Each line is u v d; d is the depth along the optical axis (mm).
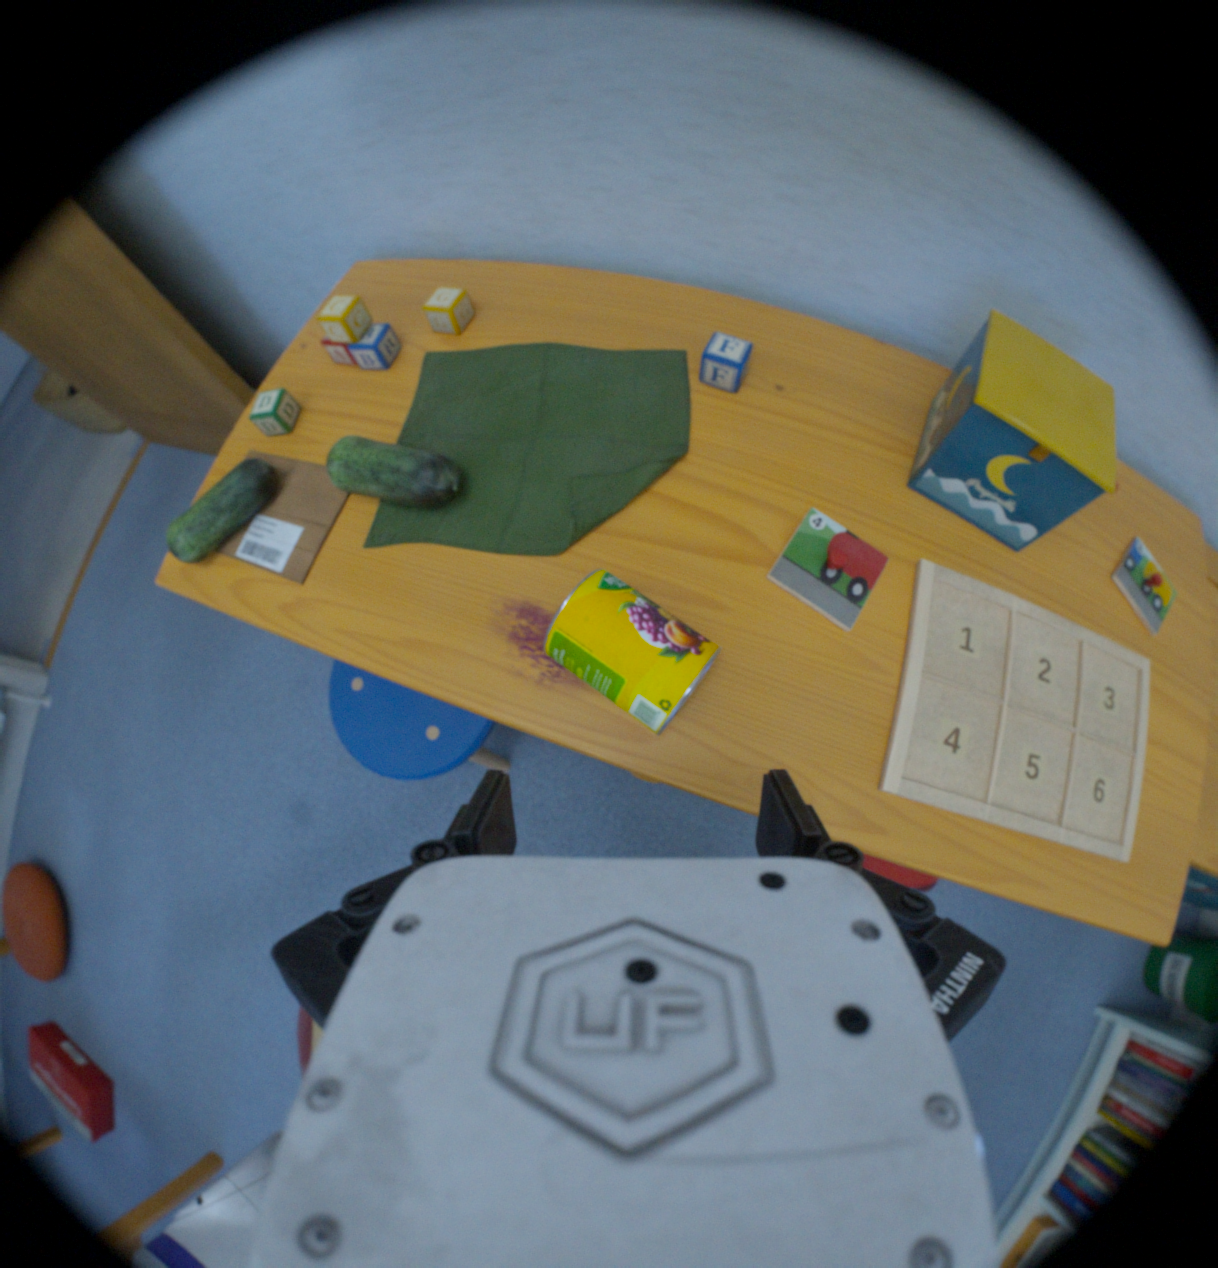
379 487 406
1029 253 269
